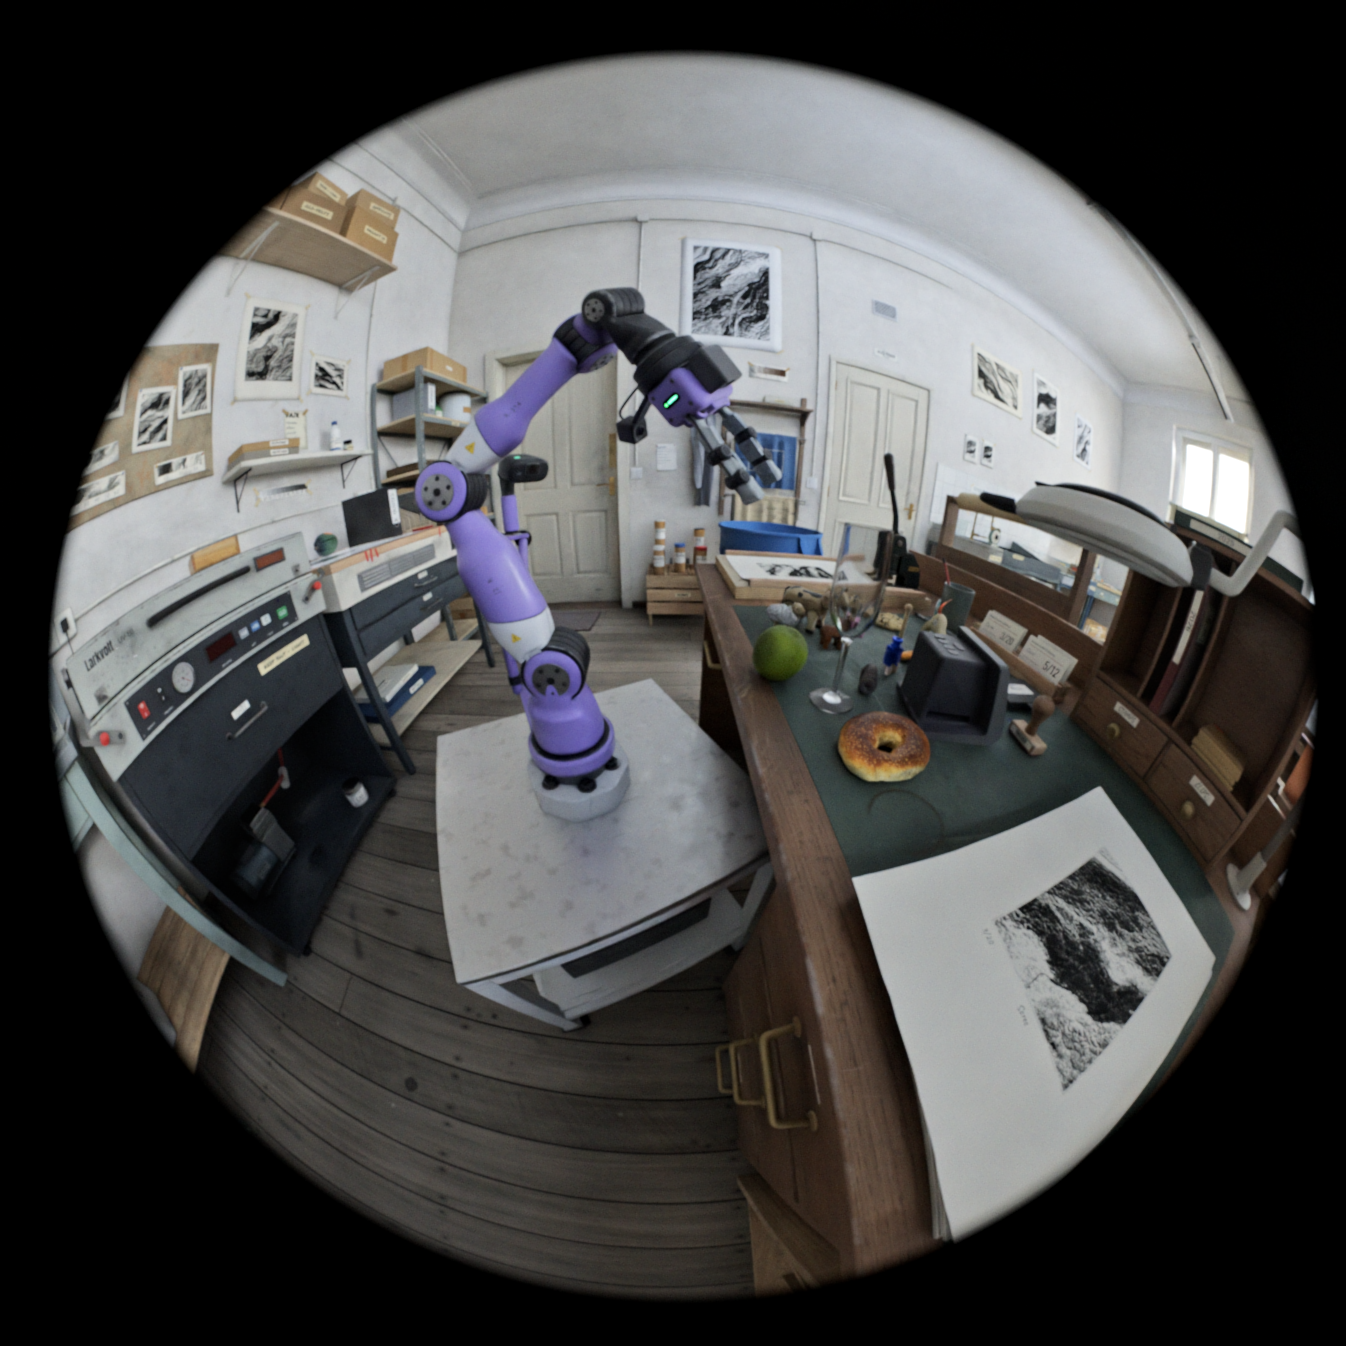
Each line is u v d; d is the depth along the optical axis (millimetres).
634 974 530
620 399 2056
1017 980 108
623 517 2524
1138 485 1652
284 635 596
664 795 498
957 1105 56
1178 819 137
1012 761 308
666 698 718
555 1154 249
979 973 123
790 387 2034
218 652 364
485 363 1777
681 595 2447
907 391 1969
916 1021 111
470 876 355
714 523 2591
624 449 2257
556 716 393
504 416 244
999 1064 66
